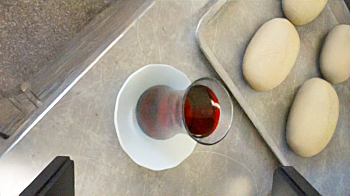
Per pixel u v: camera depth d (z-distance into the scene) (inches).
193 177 13.57
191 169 13.56
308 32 19.35
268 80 14.55
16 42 44.10
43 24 46.39
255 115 14.87
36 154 10.34
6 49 43.29
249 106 14.71
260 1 17.17
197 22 14.65
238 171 14.99
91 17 50.31
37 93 22.29
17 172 9.96
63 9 48.25
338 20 21.32
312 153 15.92
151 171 12.53
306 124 15.81
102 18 34.77
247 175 15.28
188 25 14.35
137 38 12.87
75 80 11.37
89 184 11.16
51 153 10.60
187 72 14.02
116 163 11.80
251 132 15.74
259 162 15.82
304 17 17.01
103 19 32.91
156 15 13.49
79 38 34.59
